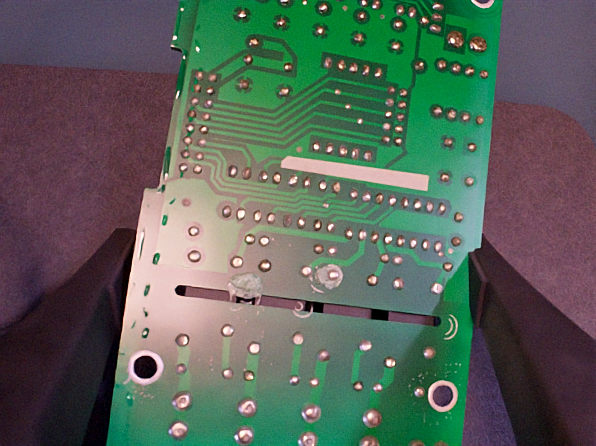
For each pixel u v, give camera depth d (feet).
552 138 0.554
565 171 0.550
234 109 0.421
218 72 0.421
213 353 0.403
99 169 0.479
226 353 0.405
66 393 0.310
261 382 0.409
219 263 0.409
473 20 0.474
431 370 0.439
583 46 0.588
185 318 0.401
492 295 0.409
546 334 0.366
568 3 0.594
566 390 0.322
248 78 0.426
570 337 0.365
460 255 0.452
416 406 0.434
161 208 0.403
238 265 0.410
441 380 0.440
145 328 0.393
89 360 0.346
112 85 0.493
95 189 0.476
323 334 0.422
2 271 0.452
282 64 0.433
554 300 0.526
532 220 0.536
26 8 0.500
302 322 0.420
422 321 0.446
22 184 0.466
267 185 0.422
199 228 0.408
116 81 0.494
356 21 0.450
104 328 0.375
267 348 0.412
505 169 0.540
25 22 0.498
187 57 0.417
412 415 0.432
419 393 0.433
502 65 0.568
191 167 0.411
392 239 0.441
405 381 0.433
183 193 0.407
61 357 0.315
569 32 0.588
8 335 0.326
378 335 0.432
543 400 0.323
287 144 0.428
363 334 0.429
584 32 0.591
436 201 0.452
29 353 0.314
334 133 0.438
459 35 0.467
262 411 0.407
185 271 0.403
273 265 0.418
